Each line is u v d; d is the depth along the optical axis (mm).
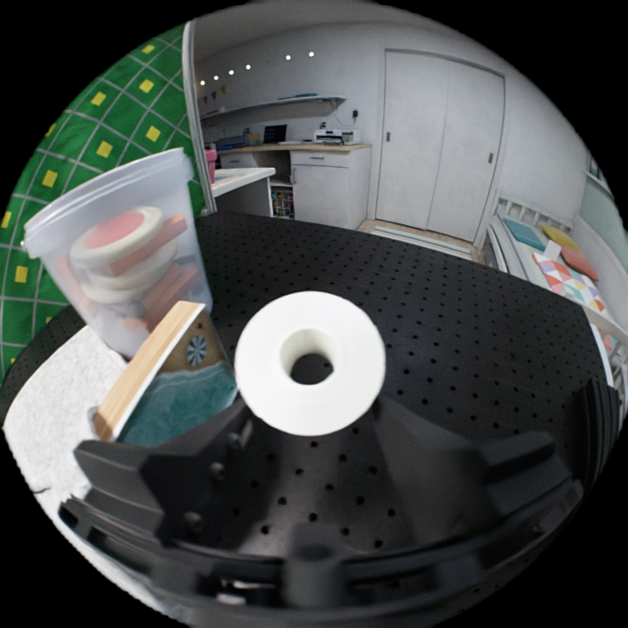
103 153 286
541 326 260
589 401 153
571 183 1249
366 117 1985
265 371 98
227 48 1760
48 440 149
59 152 200
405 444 81
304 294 114
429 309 289
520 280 341
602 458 86
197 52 1618
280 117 2345
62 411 179
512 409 184
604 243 927
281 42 1593
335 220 2275
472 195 2049
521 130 1283
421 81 1482
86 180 285
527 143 1333
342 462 169
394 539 124
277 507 145
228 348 253
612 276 843
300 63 1764
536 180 1513
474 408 191
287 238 439
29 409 168
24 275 228
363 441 180
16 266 204
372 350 101
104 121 248
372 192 2535
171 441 69
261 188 1054
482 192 1970
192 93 363
